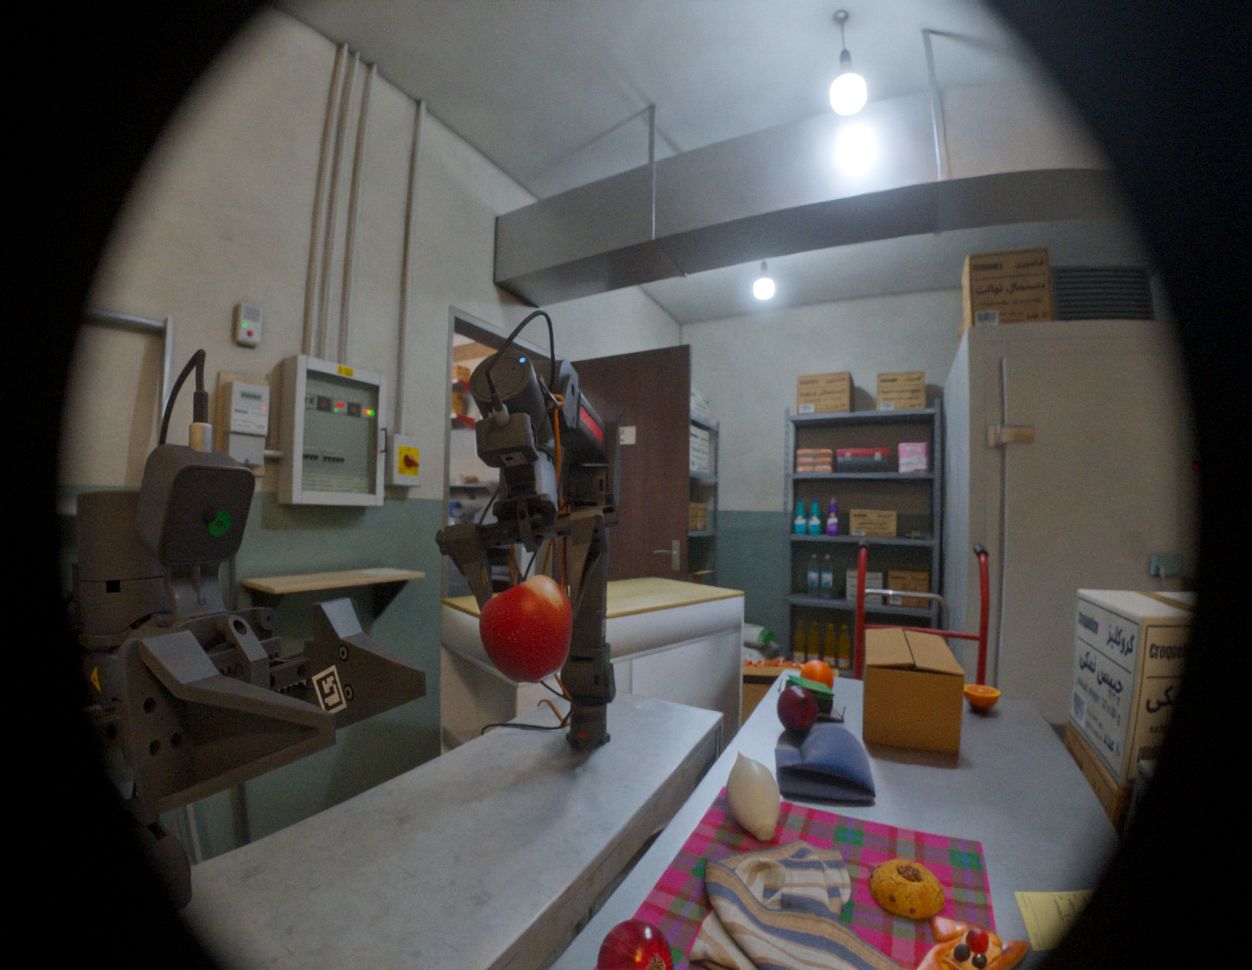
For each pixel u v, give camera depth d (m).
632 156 2.591
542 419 0.491
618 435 0.795
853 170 1.812
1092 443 2.151
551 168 2.699
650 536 2.893
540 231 2.541
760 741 0.906
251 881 0.429
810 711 0.914
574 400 0.571
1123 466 2.078
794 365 4.473
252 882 0.428
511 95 2.160
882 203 1.846
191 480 0.211
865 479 4.165
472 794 0.638
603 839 0.558
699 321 4.918
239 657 0.214
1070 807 0.623
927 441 3.947
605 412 3.051
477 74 2.029
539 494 0.458
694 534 4.210
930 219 1.913
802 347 4.440
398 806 0.596
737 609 2.279
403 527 2.223
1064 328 2.254
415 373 2.262
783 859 0.573
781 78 2.015
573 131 2.406
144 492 0.207
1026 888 0.481
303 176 1.741
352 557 2.003
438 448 2.391
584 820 0.594
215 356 1.518
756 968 0.394
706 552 4.856
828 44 1.811
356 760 2.006
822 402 3.976
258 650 0.220
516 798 0.635
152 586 0.233
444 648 1.929
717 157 2.080
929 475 3.555
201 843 1.439
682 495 2.800
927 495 3.944
